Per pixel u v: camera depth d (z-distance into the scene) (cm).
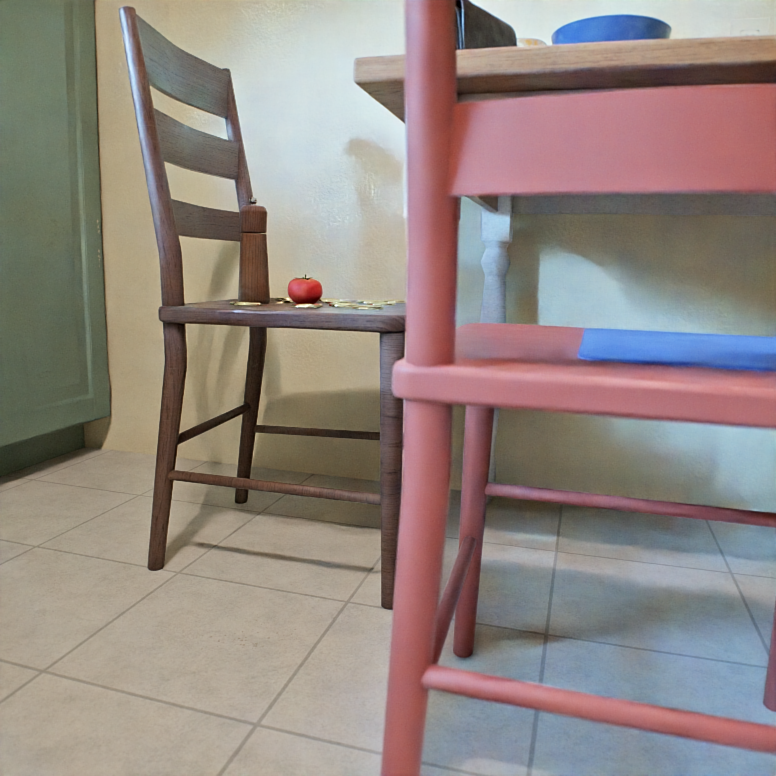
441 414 46.0
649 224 137.0
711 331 136.9
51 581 107.4
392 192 151.1
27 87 144.6
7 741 70.4
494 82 72.4
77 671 83.6
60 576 109.2
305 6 149.8
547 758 70.4
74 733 72.2
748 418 39.4
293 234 159.5
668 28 79.3
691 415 40.3
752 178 35.8
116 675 83.1
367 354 159.2
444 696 80.8
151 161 100.8
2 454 159.3
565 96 38.6
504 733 74.3
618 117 37.6
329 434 139.5
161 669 84.8
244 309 99.9
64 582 107.2
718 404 39.8
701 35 128.5
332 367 162.3
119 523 132.7
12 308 145.8
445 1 39.0
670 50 64.8
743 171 35.8
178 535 127.7
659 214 131.4
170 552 120.0
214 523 134.2
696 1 127.7
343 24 148.0
